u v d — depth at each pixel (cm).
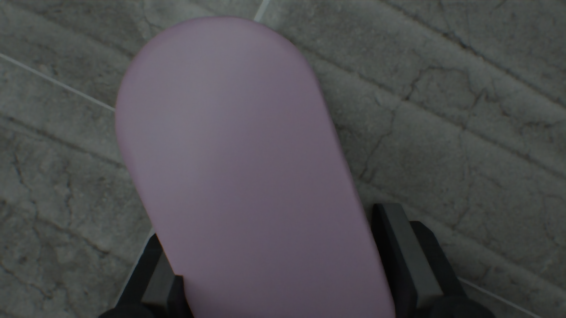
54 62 11.1
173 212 8.3
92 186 11.7
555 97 12.5
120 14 11.1
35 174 11.5
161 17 11.2
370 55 11.8
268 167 8.3
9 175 11.4
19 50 11.0
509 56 12.2
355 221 8.6
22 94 11.2
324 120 8.3
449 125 12.3
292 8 11.4
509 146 12.6
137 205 11.8
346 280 8.8
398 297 8.8
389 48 11.8
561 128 12.6
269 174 8.3
